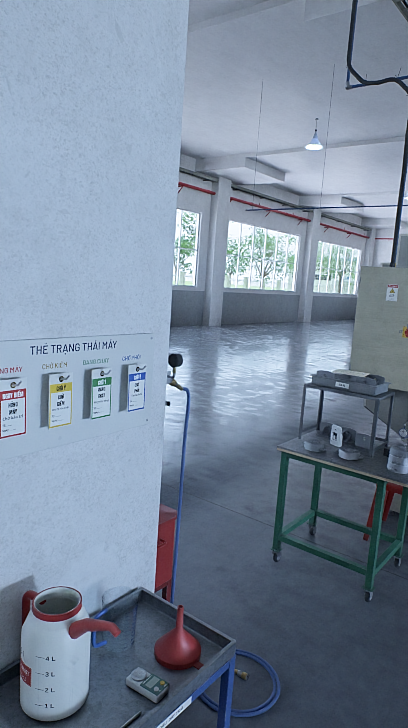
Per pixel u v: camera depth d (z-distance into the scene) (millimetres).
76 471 1517
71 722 1294
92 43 1343
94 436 1535
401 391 4643
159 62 1531
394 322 4197
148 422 1713
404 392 4628
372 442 3187
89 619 1251
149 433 1743
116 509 1673
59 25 1263
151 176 1574
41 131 1267
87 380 1482
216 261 20520
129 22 1425
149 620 1697
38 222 1298
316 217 26460
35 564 1451
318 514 3773
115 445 1626
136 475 1723
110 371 1462
